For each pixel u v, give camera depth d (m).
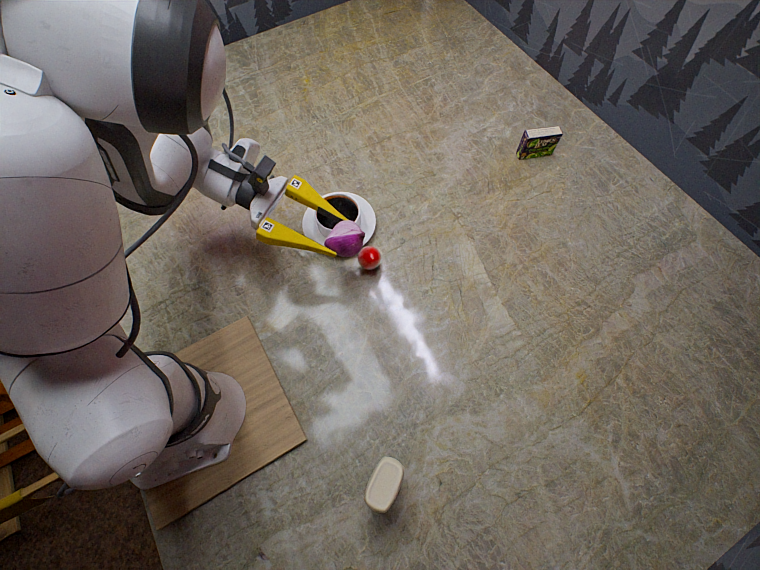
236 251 0.879
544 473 0.686
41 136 0.224
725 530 0.648
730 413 0.726
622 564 0.630
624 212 0.915
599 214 0.914
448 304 0.821
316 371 0.764
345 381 0.756
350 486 0.680
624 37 0.891
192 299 0.831
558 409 0.731
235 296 0.833
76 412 0.351
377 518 0.659
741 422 0.719
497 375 0.758
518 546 0.641
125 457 0.360
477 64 1.136
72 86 0.248
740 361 0.766
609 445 0.704
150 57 0.245
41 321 0.283
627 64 0.914
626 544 0.641
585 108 1.058
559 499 0.669
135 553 1.405
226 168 0.683
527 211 0.919
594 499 0.669
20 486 1.498
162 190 0.597
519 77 1.111
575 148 0.999
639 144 0.981
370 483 0.553
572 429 0.716
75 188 0.245
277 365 0.770
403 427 0.720
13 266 0.245
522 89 1.091
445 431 0.716
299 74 1.124
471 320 0.806
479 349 0.780
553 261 0.862
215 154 0.697
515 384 0.751
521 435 0.712
